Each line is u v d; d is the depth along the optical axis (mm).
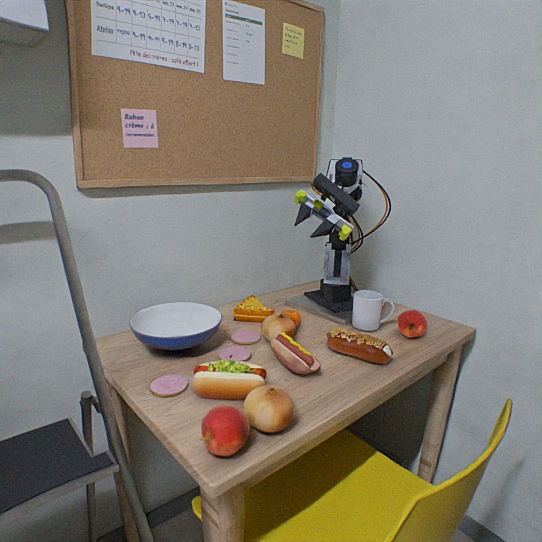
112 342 1009
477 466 542
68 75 862
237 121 1164
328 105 1411
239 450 651
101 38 874
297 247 1468
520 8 957
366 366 924
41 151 864
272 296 1366
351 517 860
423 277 1282
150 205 1061
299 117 1316
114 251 1025
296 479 962
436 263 1242
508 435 1146
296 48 1242
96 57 878
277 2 1158
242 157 1203
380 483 942
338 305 1233
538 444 1084
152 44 953
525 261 1047
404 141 1255
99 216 981
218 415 621
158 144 1024
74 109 871
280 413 670
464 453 1265
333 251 1239
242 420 629
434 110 1166
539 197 995
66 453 731
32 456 716
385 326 1147
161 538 1264
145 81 966
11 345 908
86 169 924
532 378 1074
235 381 758
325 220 958
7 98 796
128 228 1036
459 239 1176
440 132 1165
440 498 506
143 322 1011
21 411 952
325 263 1238
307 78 1301
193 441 668
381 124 1306
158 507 1301
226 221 1233
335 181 964
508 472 1160
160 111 1008
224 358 927
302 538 803
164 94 1005
